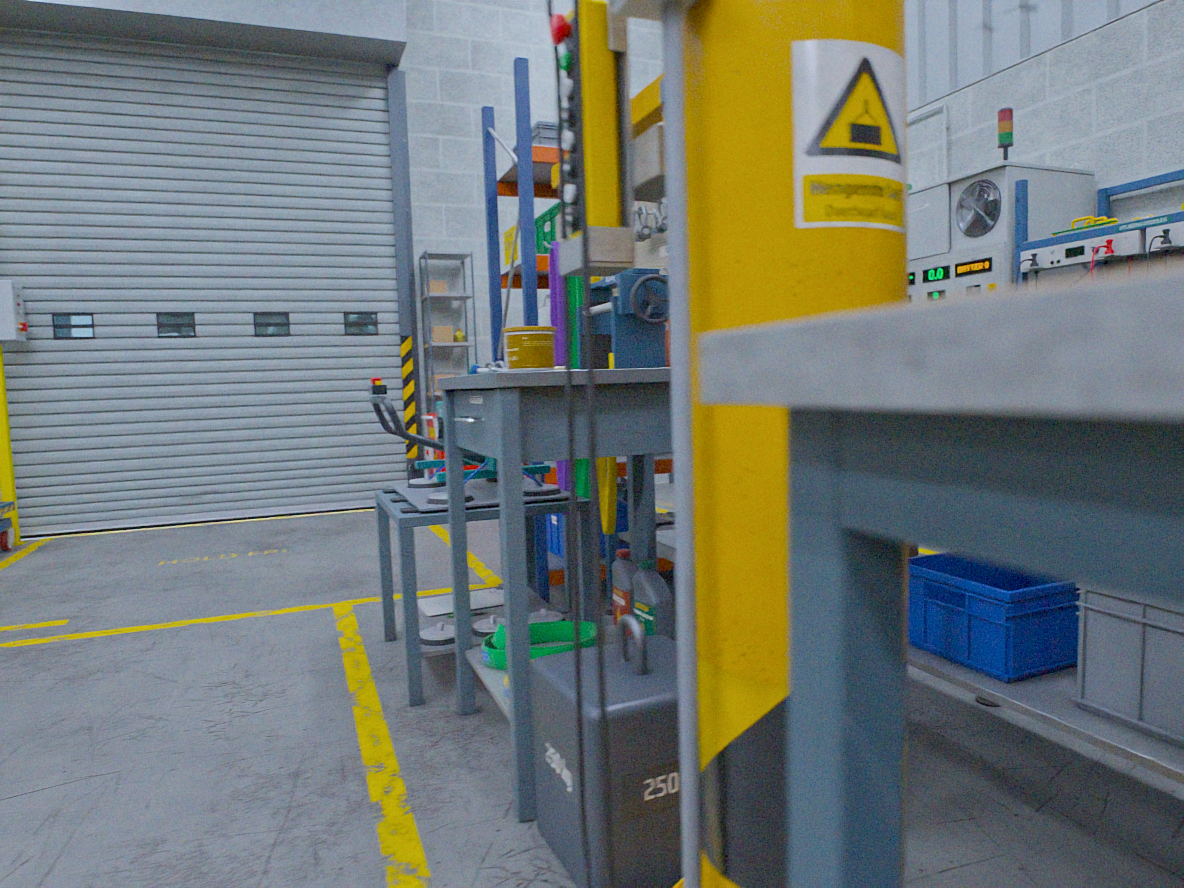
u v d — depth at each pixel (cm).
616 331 159.6
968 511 33.7
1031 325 24.8
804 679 45.6
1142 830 142.4
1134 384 21.8
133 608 320.8
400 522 208.4
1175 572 25.7
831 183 76.0
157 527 516.5
